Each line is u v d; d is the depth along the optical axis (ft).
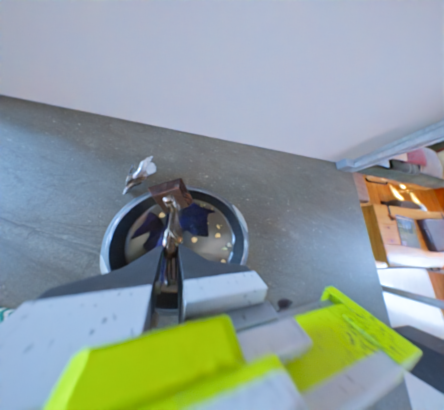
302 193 1.489
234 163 1.372
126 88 0.943
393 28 0.633
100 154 1.079
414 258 3.264
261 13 0.603
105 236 0.819
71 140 1.054
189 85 0.909
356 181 3.827
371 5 0.573
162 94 0.975
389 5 0.571
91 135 1.101
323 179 1.627
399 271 4.090
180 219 1.062
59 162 0.995
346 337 0.178
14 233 0.835
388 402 1.122
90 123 1.124
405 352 0.165
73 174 0.996
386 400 1.122
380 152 1.468
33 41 0.721
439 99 0.941
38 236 0.858
